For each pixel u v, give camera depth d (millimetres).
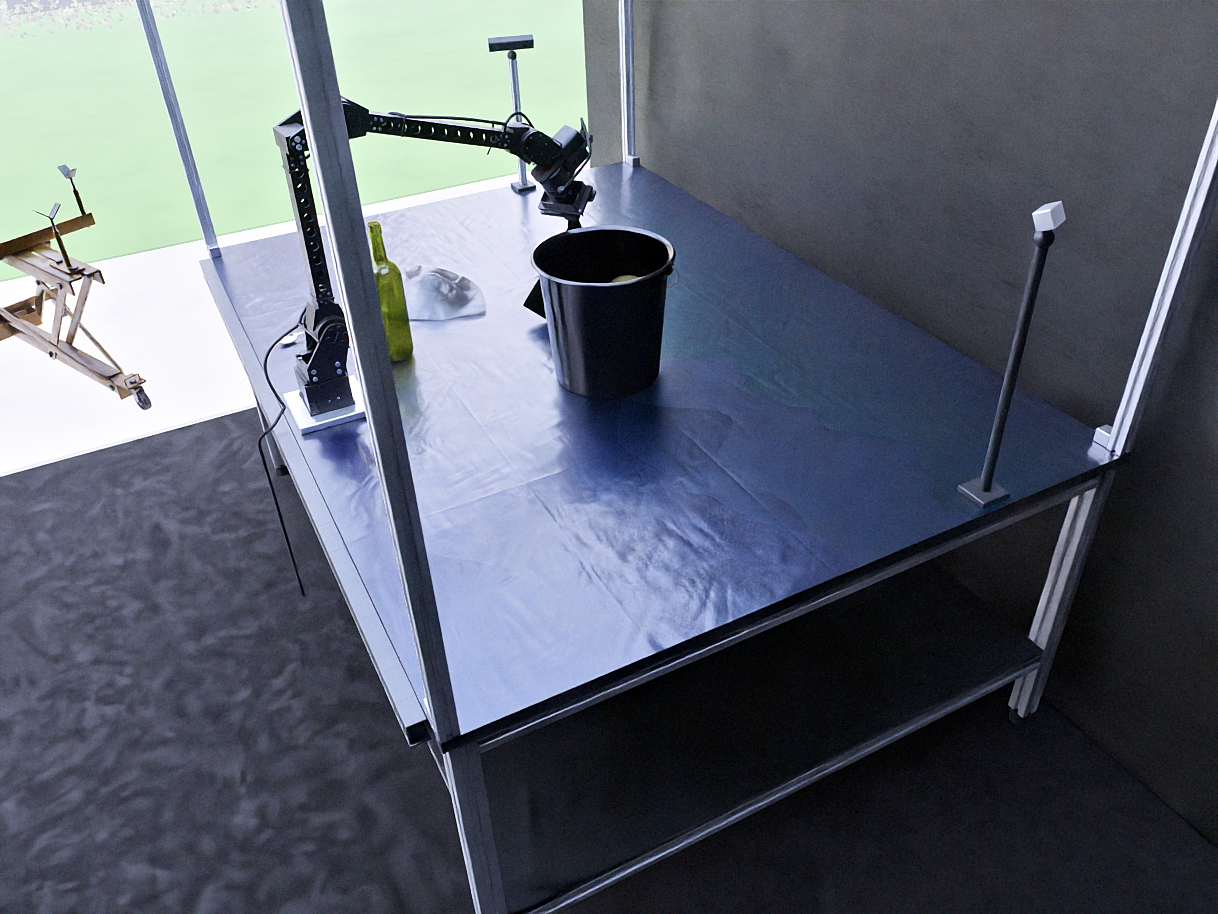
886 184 2171
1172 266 1541
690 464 1763
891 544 1567
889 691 1943
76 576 2687
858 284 2360
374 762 2149
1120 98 1617
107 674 2389
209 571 2683
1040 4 1697
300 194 1714
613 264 2028
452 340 2174
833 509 1644
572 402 1946
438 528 1642
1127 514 1854
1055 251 1822
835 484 1699
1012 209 1882
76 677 2385
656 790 1778
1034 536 2087
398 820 2029
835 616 2116
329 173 843
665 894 1875
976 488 1656
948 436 1803
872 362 2029
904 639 2054
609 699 1953
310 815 2046
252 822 2038
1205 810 1897
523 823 1733
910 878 1883
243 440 3203
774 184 2543
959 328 2102
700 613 1457
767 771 1802
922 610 2120
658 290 1857
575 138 1957
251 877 1936
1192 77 1502
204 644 2459
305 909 1878
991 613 2106
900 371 1996
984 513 1621
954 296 2087
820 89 2273
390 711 2263
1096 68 1639
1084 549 1874
